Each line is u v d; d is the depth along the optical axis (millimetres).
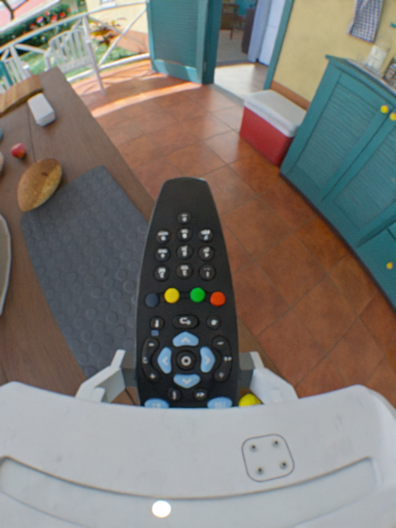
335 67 595
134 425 66
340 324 1005
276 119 1142
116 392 104
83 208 319
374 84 508
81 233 301
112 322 255
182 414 74
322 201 1141
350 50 683
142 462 52
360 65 621
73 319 251
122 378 108
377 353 941
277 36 956
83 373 229
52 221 307
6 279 260
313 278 1101
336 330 992
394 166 660
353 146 787
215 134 1523
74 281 271
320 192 1117
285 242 1177
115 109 1648
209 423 70
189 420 71
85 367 229
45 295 260
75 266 280
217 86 1906
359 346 958
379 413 62
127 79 1952
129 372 107
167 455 55
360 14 430
